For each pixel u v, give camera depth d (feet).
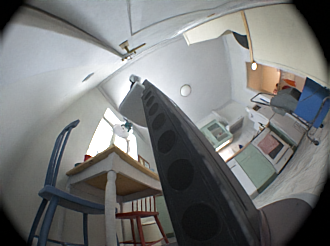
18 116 0.336
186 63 7.003
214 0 0.594
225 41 6.048
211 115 10.398
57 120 2.411
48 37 0.165
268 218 0.178
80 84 1.837
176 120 0.706
